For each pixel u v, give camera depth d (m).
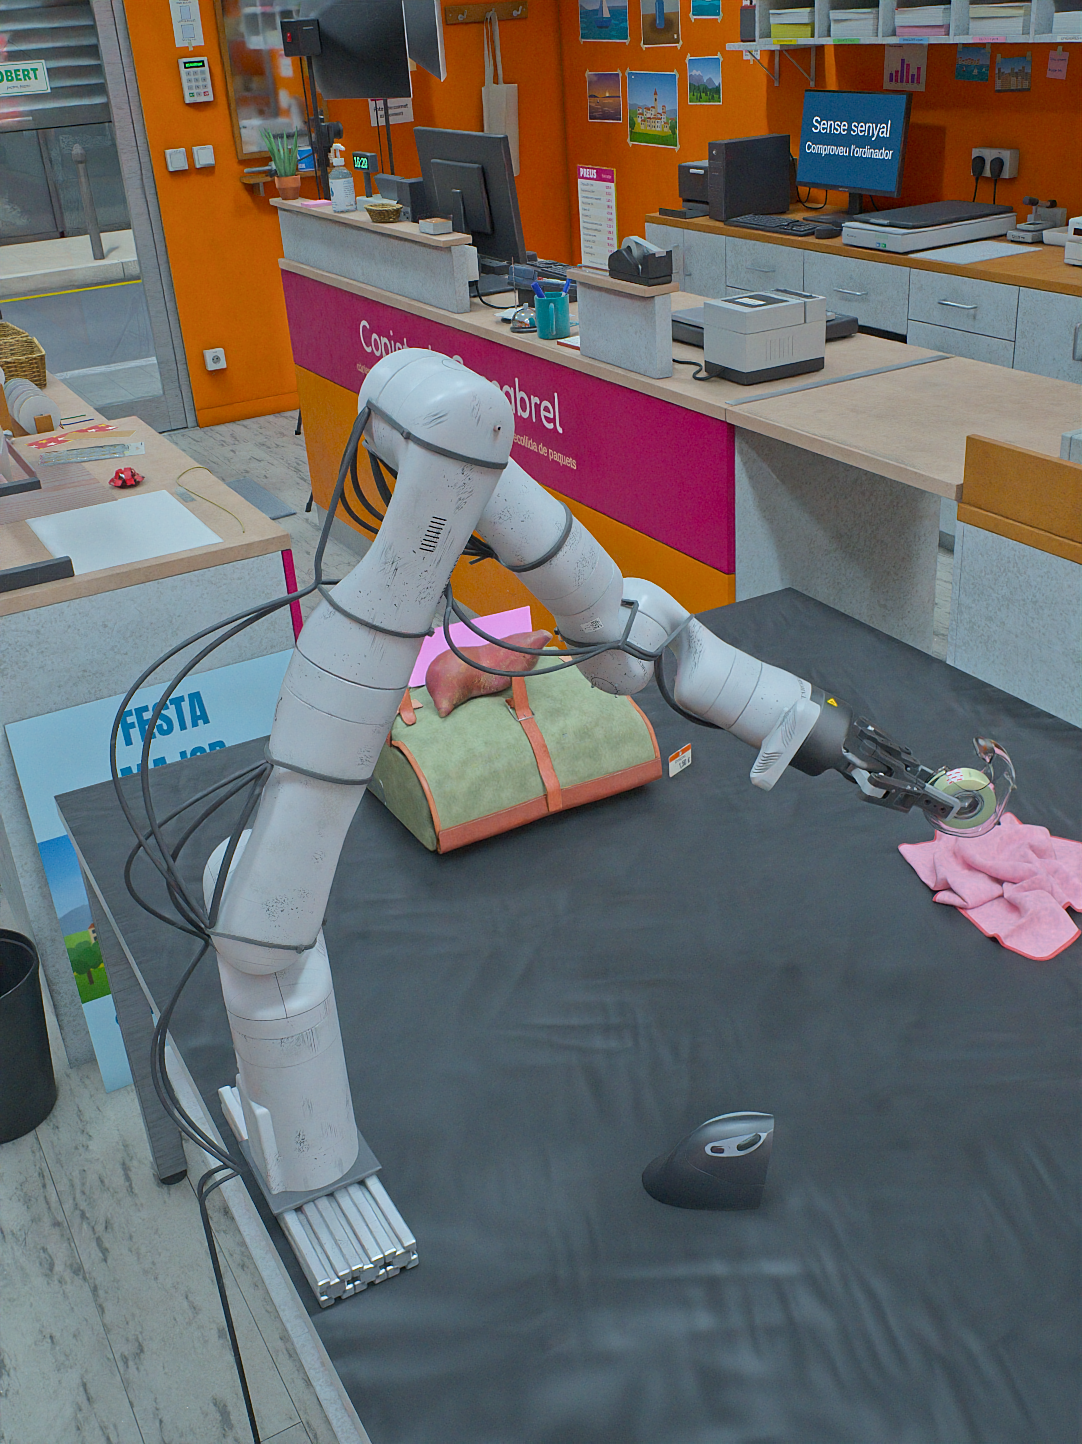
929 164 4.956
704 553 2.994
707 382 2.962
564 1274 1.226
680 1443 1.078
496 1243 1.262
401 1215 1.298
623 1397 1.116
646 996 1.556
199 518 2.534
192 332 6.432
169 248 6.251
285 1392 1.970
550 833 1.869
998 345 4.138
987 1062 1.429
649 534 3.169
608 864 1.794
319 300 4.572
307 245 4.588
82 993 2.479
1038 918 1.607
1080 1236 1.228
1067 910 1.647
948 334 4.299
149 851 1.106
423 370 1.025
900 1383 1.111
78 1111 2.506
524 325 3.492
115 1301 2.129
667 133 6.229
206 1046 1.528
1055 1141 1.328
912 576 3.204
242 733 2.506
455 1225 1.283
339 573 4.797
